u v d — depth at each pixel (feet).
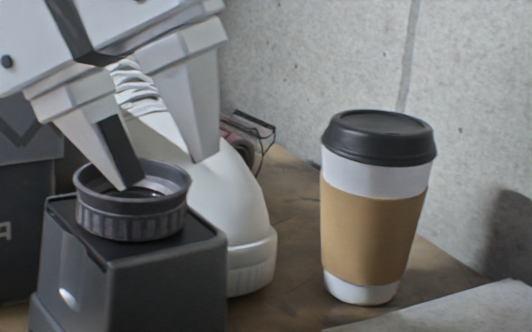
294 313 1.650
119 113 1.219
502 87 1.777
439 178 1.977
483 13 1.797
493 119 1.810
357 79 2.197
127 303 1.230
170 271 1.255
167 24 1.069
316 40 2.331
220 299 1.324
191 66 1.071
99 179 1.370
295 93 2.450
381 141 1.538
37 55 1.126
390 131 1.589
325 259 1.694
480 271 1.896
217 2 1.064
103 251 1.243
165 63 1.059
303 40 2.384
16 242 1.547
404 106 2.053
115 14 1.046
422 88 1.990
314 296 1.717
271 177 2.279
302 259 1.860
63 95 1.153
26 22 1.117
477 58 1.828
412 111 2.030
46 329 1.398
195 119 1.089
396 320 1.508
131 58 1.903
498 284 1.677
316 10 2.314
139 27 1.040
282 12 2.458
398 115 1.691
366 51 2.151
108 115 1.200
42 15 1.101
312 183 2.264
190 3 1.014
